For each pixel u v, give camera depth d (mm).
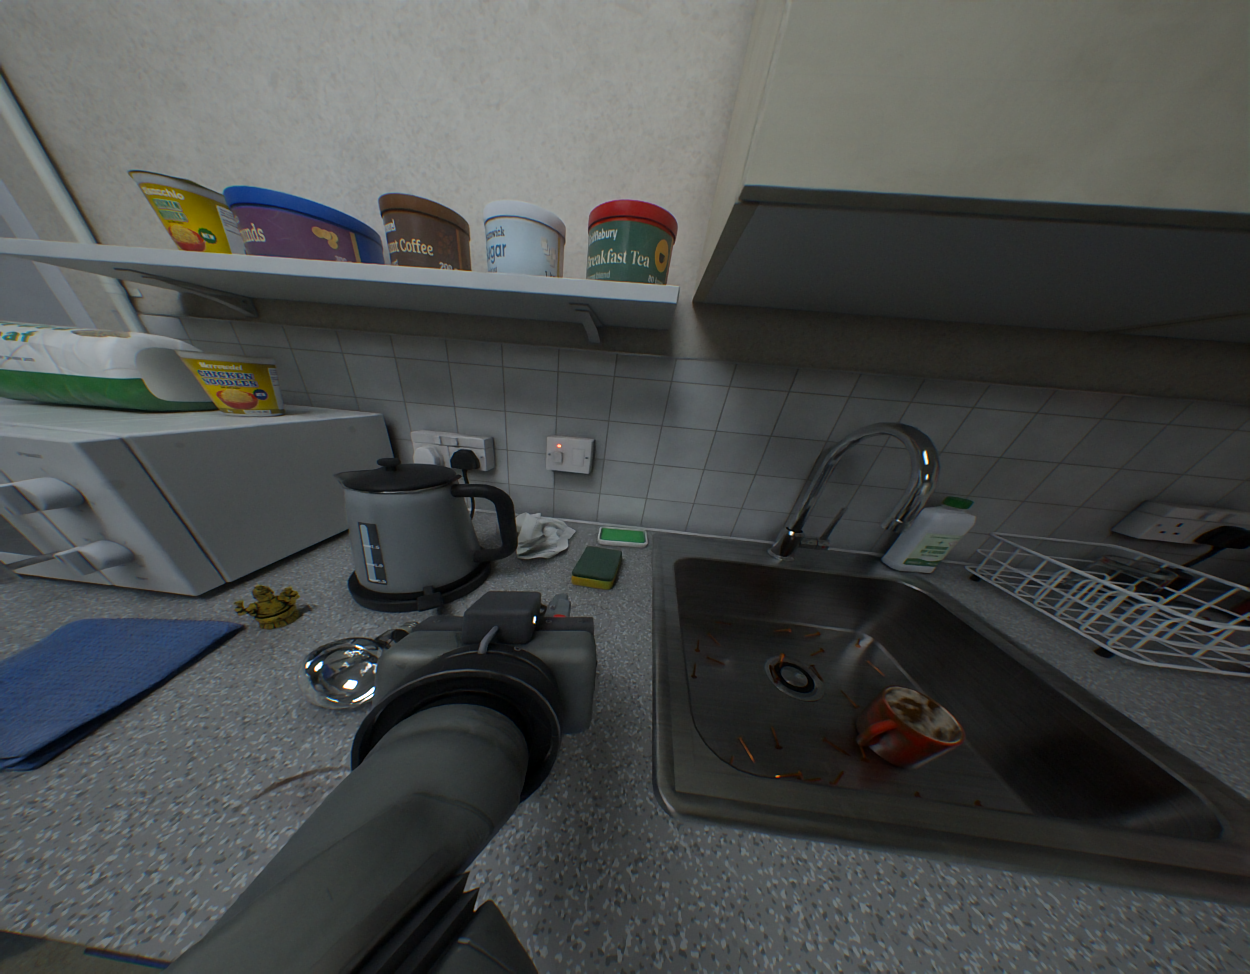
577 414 587
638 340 523
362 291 427
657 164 416
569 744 270
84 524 333
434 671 111
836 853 219
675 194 429
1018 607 530
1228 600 616
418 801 67
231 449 387
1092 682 386
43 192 497
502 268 383
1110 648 421
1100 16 168
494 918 57
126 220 506
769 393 537
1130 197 200
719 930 183
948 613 506
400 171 444
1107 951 187
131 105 435
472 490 395
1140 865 224
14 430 293
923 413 530
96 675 283
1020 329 468
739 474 617
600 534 646
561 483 666
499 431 619
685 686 331
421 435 599
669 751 269
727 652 556
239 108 426
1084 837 237
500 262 380
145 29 398
